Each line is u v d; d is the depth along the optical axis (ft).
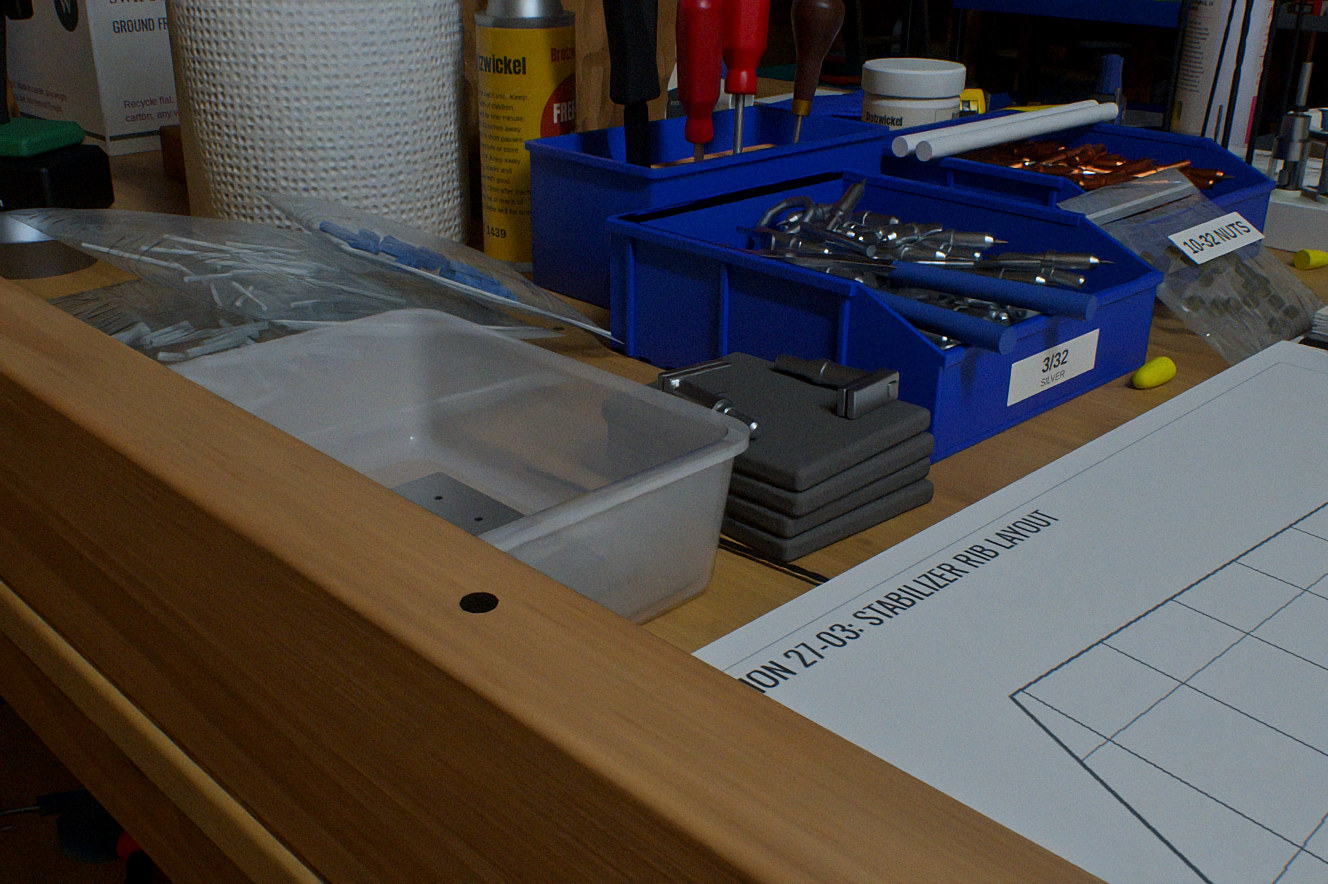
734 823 0.709
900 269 2.093
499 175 2.681
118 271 2.713
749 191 2.418
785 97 4.880
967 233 2.346
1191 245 2.361
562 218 2.534
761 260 1.982
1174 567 1.520
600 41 3.114
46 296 2.551
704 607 1.505
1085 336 2.077
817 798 0.729
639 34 2.400
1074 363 2.077
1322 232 2.896
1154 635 1.384
